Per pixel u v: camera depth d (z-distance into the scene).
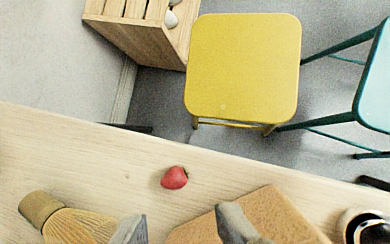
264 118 0.466
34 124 0.248
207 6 1.006
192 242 0.149
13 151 0.250
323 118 0.564
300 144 0.863
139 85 1.039
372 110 0.424
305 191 0.182
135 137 0.220
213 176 0.199
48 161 0.239
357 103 0.432
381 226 0.148
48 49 0.554
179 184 0.183
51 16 0.544
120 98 0.947
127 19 0.586
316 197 0.180
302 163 0.854
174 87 1.000
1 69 0.452
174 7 0.768
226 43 0.500
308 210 0.180
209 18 0.515
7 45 0.455
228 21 0.505
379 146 0.805
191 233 0.165
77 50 0.654
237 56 0.492
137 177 0.215
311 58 0.787
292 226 0.108
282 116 0.458
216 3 0.999
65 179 0.232
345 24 0.873
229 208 0.089
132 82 1.020
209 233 0.149
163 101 1.004
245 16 0.497
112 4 0.601
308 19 0.905
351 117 0.462
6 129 0.255
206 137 0.945
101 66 0.786
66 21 0.592
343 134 0.834
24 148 0.247
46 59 0.554
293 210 0.123
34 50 0.517
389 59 0.427
